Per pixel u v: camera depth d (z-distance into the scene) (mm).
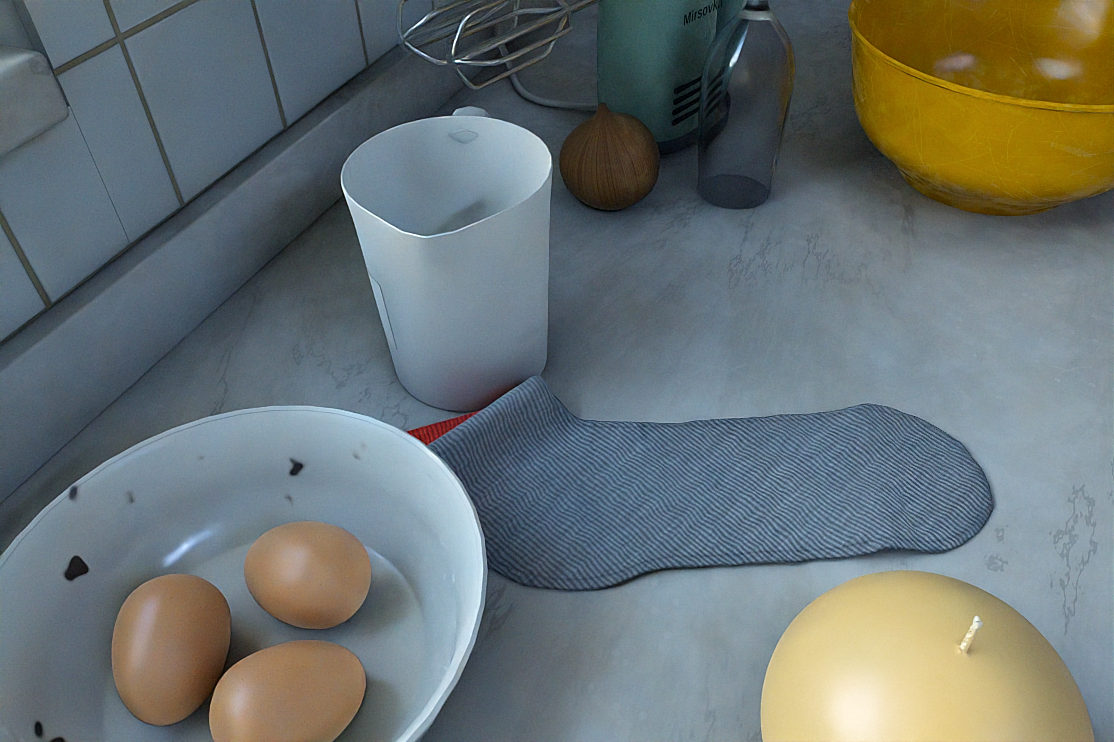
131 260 476
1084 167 514
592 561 394
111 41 439
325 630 371
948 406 462
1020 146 509
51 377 439
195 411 475
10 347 426
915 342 500
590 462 437
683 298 534
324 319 529
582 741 338
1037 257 555
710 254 567
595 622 375
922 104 526
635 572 389
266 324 527
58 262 442
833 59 773
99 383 468
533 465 437
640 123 583
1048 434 446
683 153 661
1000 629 263
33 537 345
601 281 549
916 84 521
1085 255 555
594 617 377
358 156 427
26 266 427
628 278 550
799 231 583
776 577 389
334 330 522
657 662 361
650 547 398
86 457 453
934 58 670
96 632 362
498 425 432
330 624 355
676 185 628
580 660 363
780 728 277
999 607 274
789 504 414
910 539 395
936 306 522
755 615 376
